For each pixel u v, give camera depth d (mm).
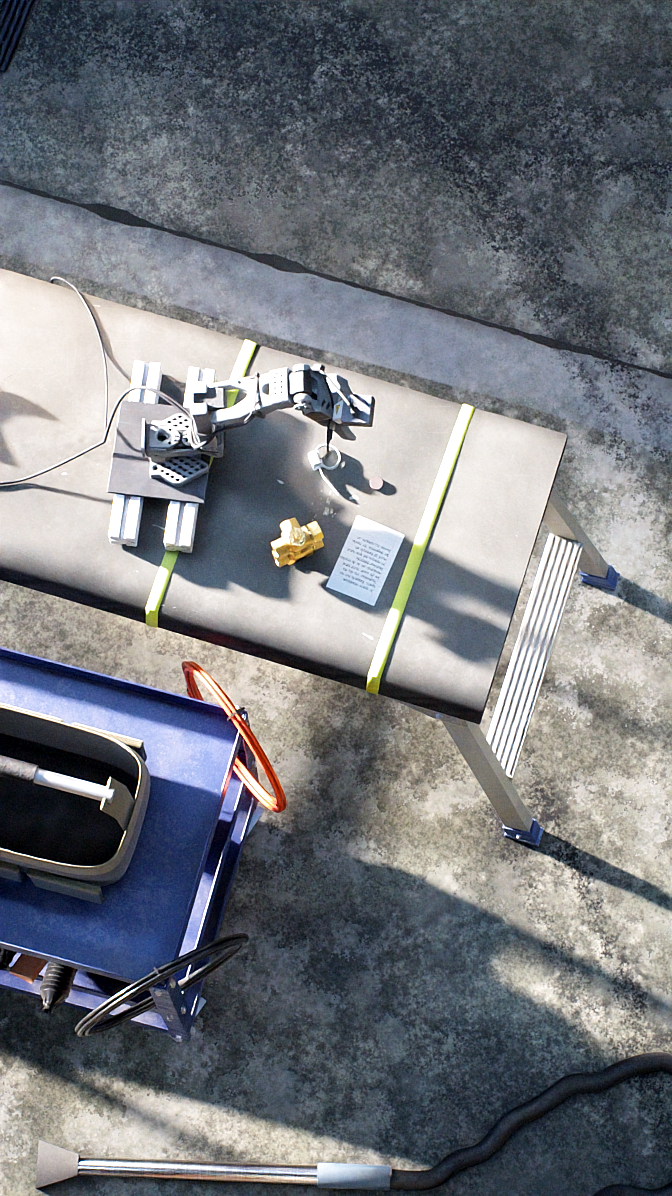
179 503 4683
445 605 4683
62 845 4720
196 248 5654
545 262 5643
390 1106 5245
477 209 5671
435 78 5739
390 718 5421
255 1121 5240
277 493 4731
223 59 5753
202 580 4695
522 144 5704
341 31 5766
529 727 5415
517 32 5763
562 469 5539
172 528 4673
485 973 5303
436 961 5309
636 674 5439
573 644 5454
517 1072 5258
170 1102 5249
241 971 5306
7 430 4758
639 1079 5254
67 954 4684
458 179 5686
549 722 5417
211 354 4791
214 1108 5246
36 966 4912
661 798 5380
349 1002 5291
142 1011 4857
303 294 5630
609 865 5350
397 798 5384
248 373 4786
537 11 5774
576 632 5460
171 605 4695
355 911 5332
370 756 5404
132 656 5454
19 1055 5272
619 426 5559
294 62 5750
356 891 5341
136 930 4693
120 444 4702
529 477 4733
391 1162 5220
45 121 5722
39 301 4816
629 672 5440
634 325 5609
